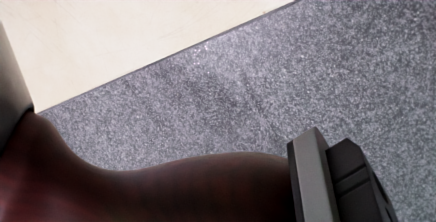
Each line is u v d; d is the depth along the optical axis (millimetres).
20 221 136
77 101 1710
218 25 415
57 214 138
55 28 486
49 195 138
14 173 134
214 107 1495
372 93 1284
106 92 1641
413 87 1236
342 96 1320
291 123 1413
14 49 519
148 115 1610
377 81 1266
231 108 1473
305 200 117
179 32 432
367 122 1321
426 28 1168
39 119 144
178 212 134
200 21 420
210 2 409
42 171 137
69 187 140
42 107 538
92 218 139
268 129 1452
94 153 1780
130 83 1586
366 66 1261
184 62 1473
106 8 452
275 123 1434
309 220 113
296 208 117
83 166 145
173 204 135
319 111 1364
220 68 1432
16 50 519
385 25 1202
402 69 1229
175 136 1601
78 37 479
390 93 1265
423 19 1163
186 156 1616
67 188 140
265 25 1324
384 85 1263
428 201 1344
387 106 1282
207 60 1439
